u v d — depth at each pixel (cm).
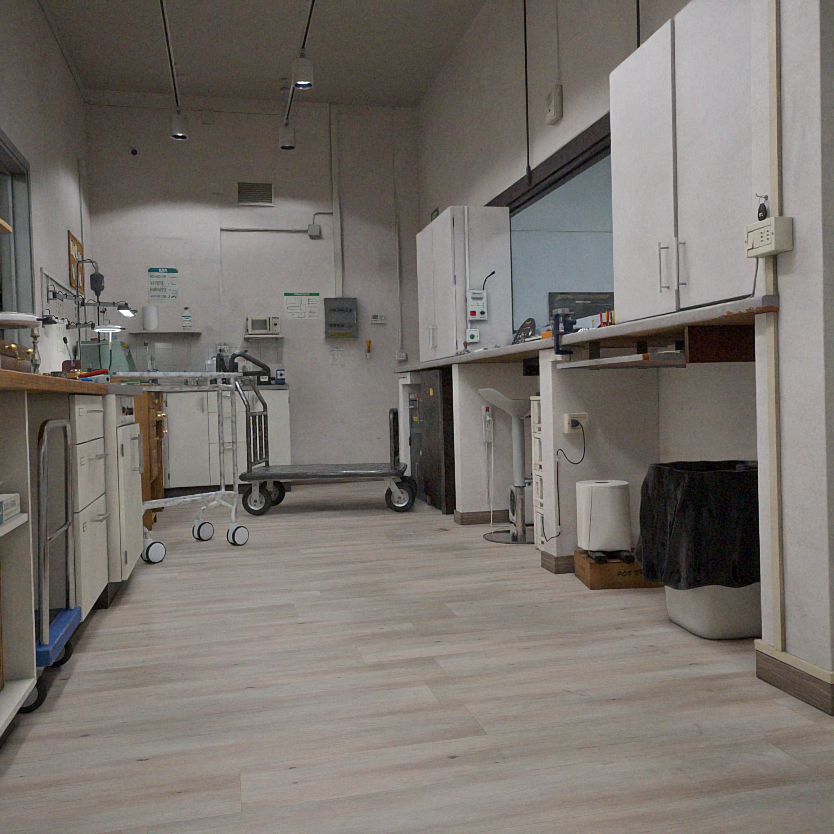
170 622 287.0
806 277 194.8
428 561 378.8
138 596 327.3
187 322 699.7
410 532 461.0
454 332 509.8
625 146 292.6
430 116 706.9
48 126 532.6
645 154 278.5
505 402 419.7
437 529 468.6
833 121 189.8
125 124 698.0
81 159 658.5
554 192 788.0
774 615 208.0
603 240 800.3
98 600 308.5
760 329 211.7
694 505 244.2
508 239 517.1
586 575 321.0
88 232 679.7
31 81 488.1
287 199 729.8
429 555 392.9
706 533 241.5
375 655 243.3
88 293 668.0
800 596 200.5
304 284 734.1
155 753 180.3
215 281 716.3
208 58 635.3
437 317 546.3
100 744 186.1
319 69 661.7
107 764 175.7
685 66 255.0
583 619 275.4
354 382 745.5
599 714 194.4
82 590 253.2
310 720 195.8
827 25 189.1
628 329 269.5
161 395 585.9
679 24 257.6
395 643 254.5
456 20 582.9
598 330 290.9
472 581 335.7
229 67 653.2
